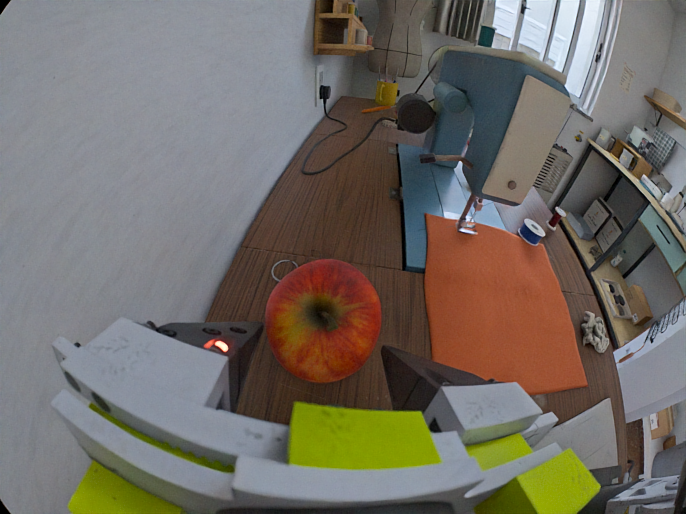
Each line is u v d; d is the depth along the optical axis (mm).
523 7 568
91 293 94
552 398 176
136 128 109
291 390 188
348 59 909
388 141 535
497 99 173
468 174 251
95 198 90
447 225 336
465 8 645
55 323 62
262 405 176
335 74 717
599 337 210
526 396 67
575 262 321
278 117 360
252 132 288
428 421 70
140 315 143
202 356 56
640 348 360
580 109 888
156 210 153
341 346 101
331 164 426
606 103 747
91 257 93
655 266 716
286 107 381
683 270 322
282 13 236
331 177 406
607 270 1055
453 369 99
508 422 55
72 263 78
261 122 305
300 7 280
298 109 447
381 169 437
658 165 599
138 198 130
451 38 861
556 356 208
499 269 288
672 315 291
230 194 271
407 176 421
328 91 541
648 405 243
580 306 258
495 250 312
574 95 879
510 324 239
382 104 782
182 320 203
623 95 621
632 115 674
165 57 104
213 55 155
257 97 271
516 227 363
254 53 221
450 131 392
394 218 345
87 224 87
